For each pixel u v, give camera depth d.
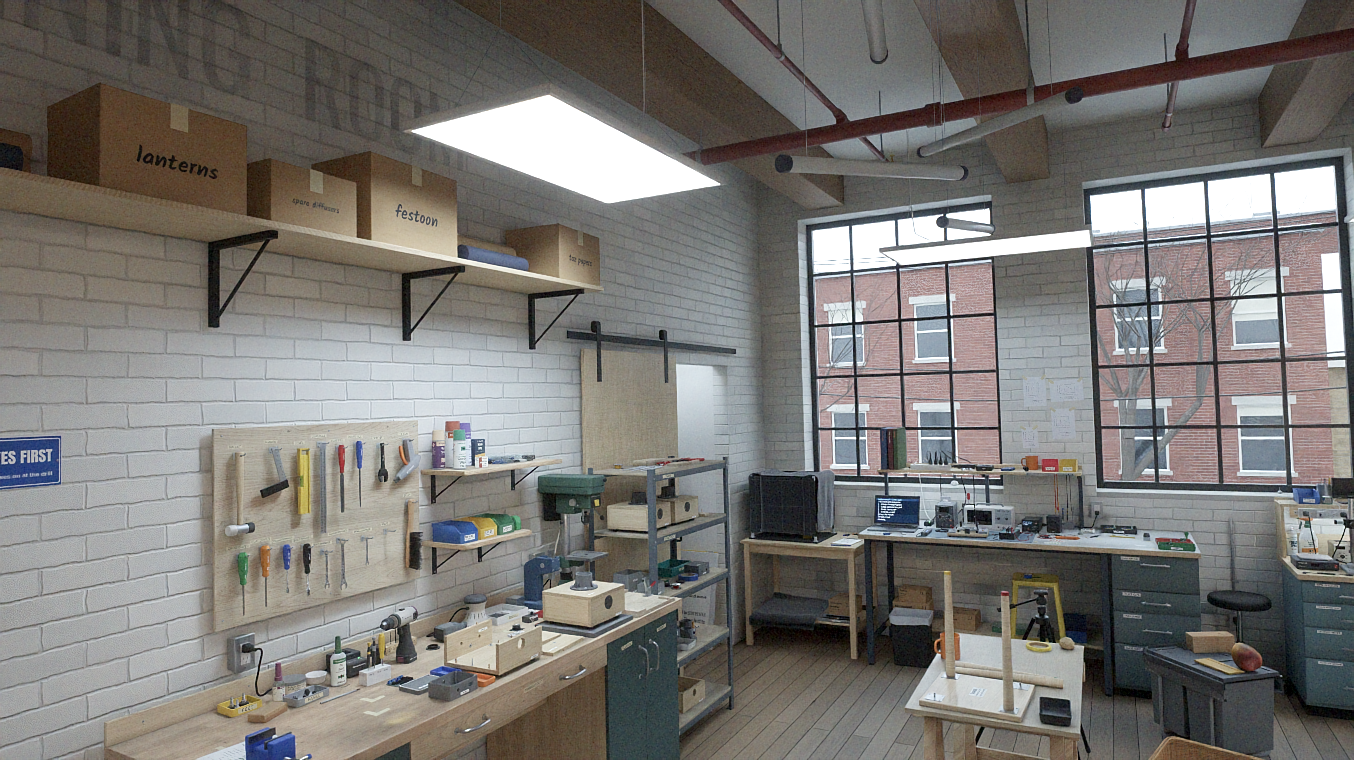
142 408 2.402
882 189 6.239
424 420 3.397
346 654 2.838
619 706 3.357
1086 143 5.551
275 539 2.732
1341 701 4.274
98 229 2.314
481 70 3.797
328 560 2.914
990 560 5.792
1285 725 4.267
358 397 3.103
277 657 2.756
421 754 2.404
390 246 2.814
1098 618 5.446
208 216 2.258
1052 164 5.654
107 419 2.315
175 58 2.528
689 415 6.225
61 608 2.190
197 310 2.562
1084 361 5.528
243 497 2.638
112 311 2.339
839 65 4.472
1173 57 4.437
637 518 4.156
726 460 4.815
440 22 3.570
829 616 5.860
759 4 3.755
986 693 2.876
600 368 4.448
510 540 3.845
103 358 2.313
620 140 2.805
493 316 3.805
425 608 3.357
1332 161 5.044
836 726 4.459
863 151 6.063
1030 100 3.623
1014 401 5.741
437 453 3.345
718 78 4.364
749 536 6.324
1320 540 4.831
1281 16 3.955
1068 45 4.263
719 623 6.058
